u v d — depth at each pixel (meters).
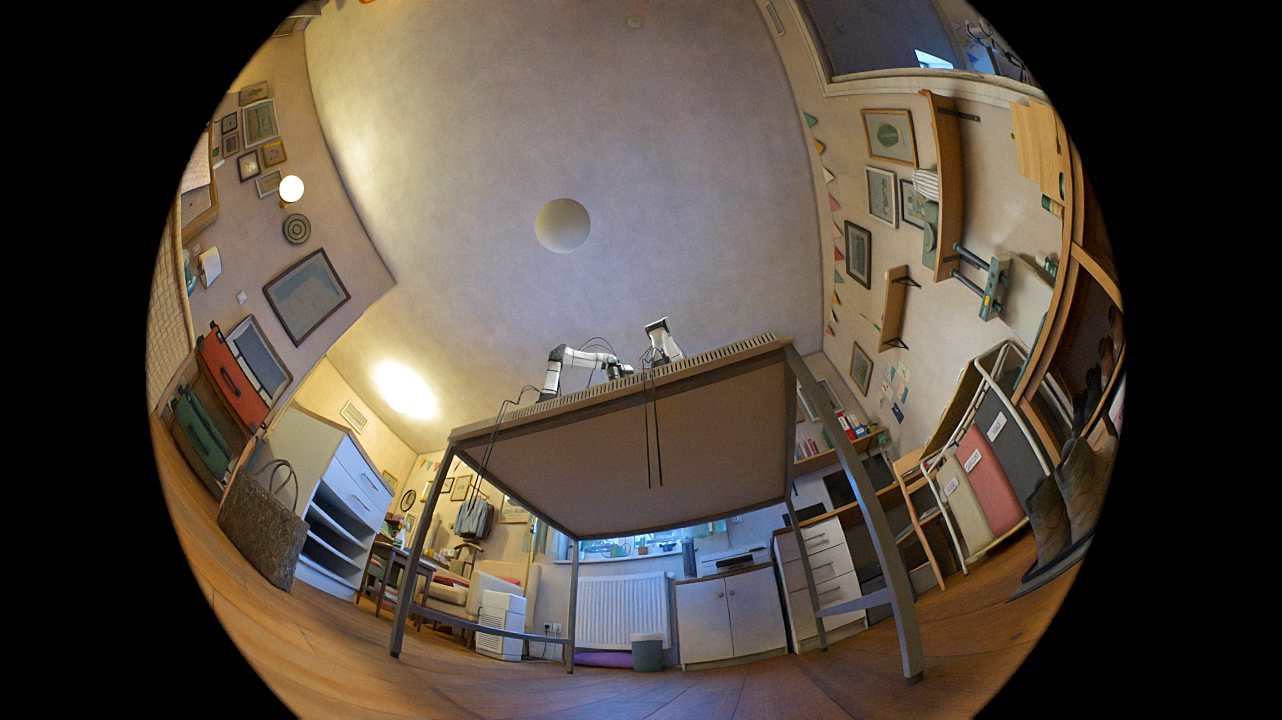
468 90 1.406
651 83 1.515
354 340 2.751
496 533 2.658
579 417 0.900
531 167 1.882
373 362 2.977
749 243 2.292
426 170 1.763
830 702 0.211
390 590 1.592
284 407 2.010
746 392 0.891
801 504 1.945
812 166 1.810
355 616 0.589
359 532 1.244
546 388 1.182
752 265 2.415
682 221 2.193
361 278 1.927
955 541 0.661
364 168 1.595
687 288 2.558
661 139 1.792
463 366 3.045
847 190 1.525
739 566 1.469
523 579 1.999
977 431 0.640
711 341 2.907
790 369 0.798
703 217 2.169
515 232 2.199
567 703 0.449
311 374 2.544
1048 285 0.249
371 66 0.945
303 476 0.809
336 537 1.117
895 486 1.221
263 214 0.785
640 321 2.759
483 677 0.547
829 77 1.017
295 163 0.974
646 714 0.384
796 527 1.223
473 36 1.089
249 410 0.584
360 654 0.246
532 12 1.040
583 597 1.841
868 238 1.498
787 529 1.367
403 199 1.877
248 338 0.770
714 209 2.125
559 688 0.622
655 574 1.848
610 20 1.159
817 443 2.260
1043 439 0.239
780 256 2.352
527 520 2.665
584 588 1.902
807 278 2.470
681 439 1.025
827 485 1.826
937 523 1.041
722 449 1.074
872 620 0.829
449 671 0.479
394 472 3.627
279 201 0.923
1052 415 0.269
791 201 2.042
